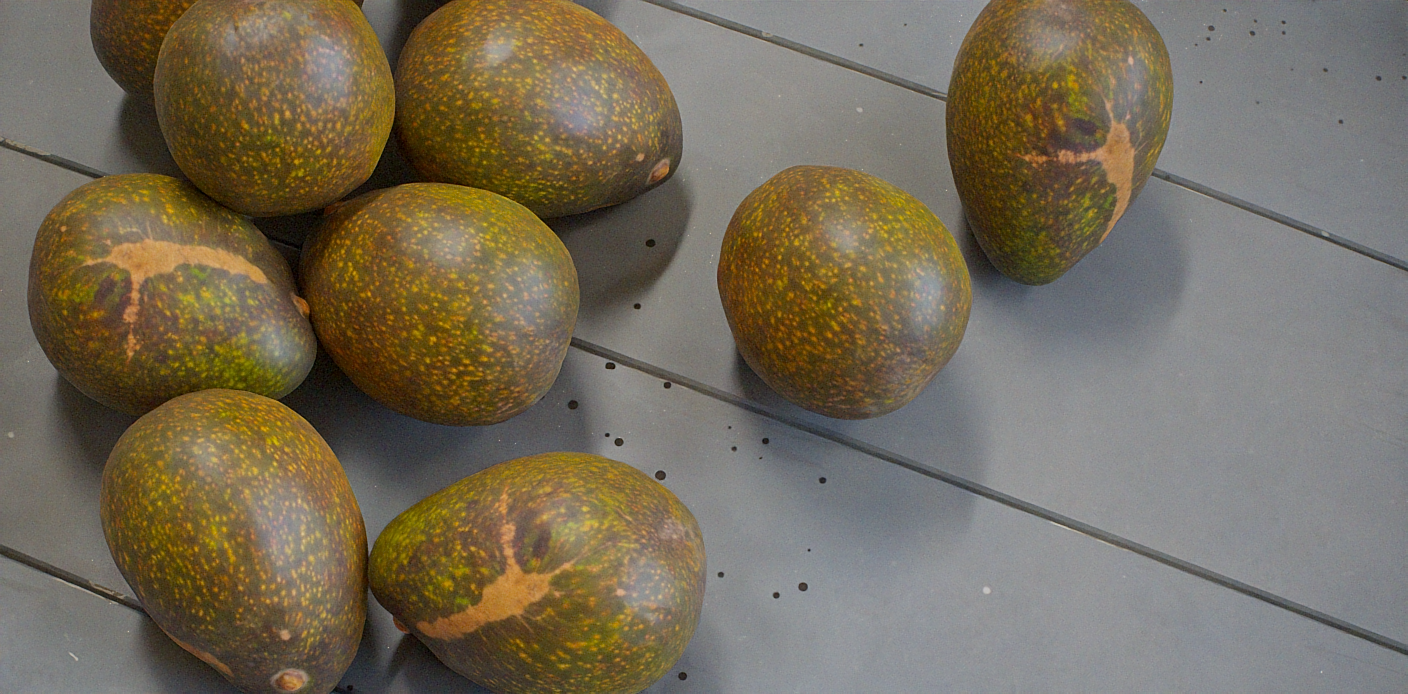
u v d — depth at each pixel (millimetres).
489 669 690
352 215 730
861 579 745
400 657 738
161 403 732
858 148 807
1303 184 799
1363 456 758
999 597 742
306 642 696
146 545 684
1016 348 776
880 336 703
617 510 679
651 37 827
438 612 689
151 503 681
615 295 786
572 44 741
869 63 821
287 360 726
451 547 686
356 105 711
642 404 771
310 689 709
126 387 727
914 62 821
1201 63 820
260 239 741
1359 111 811
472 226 714
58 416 774
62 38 835
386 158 810
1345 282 784
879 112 813
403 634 741
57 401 776
